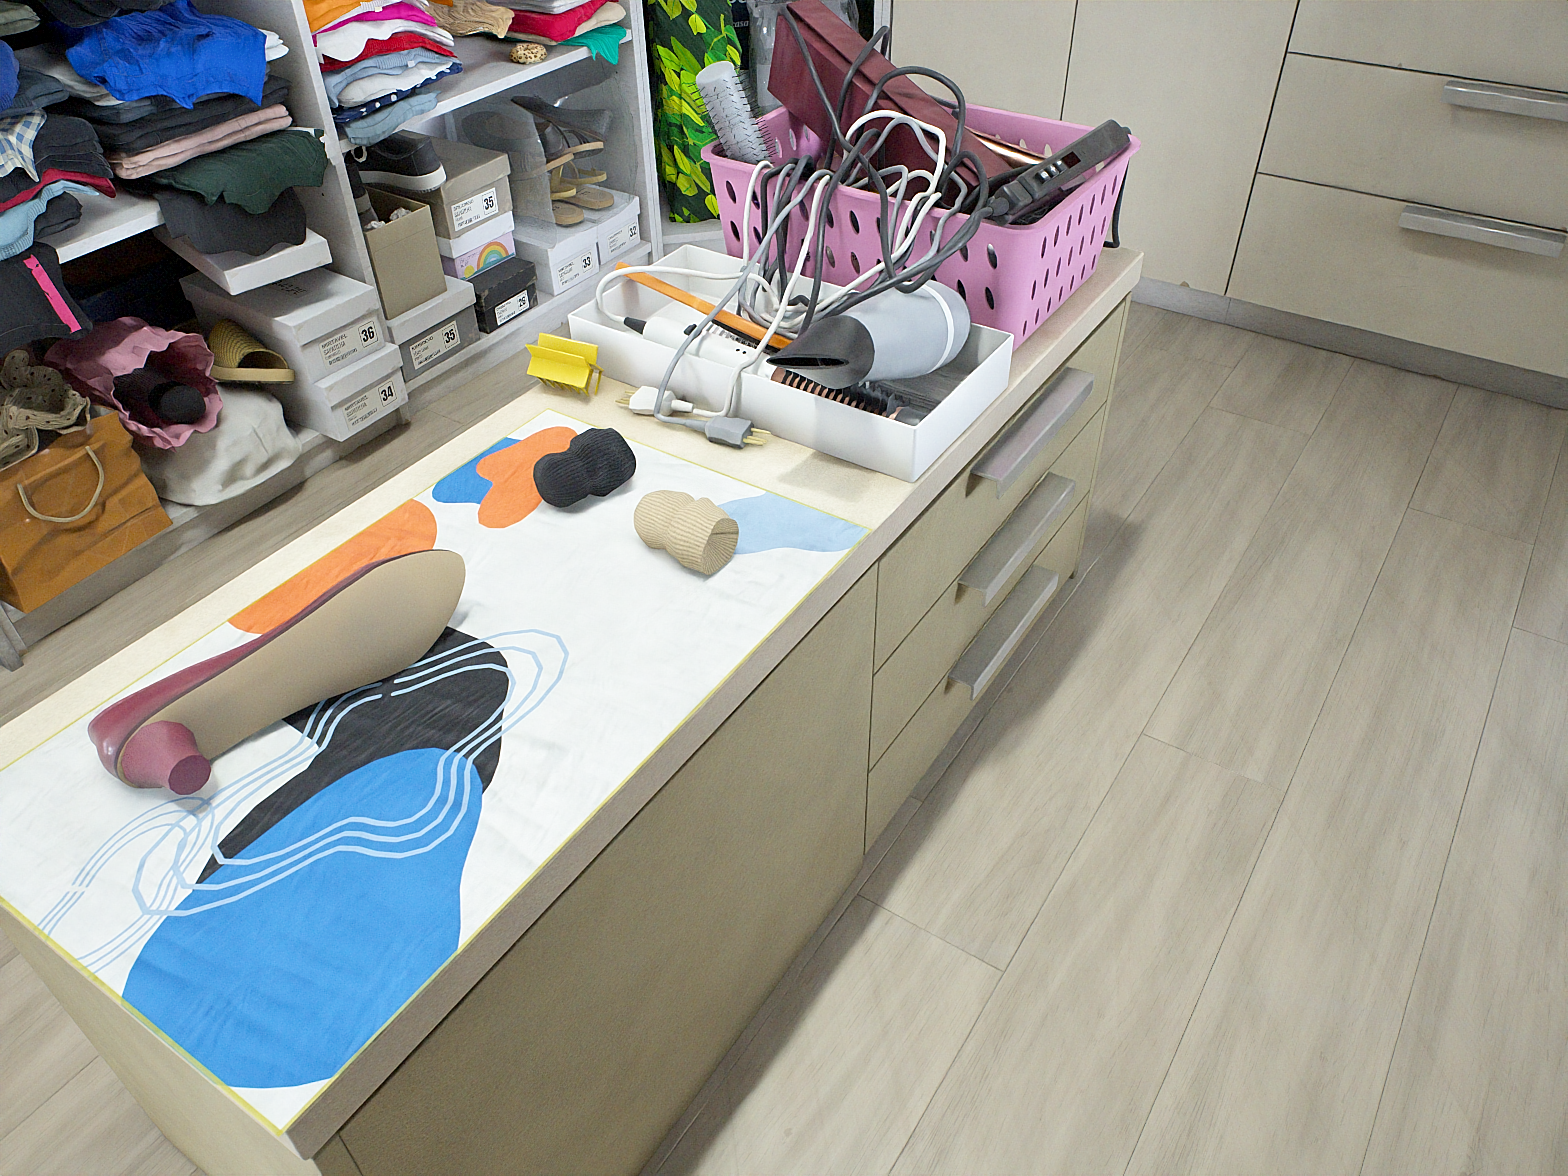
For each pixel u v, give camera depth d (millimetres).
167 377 1824
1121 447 1974
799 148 1398
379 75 1786
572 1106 900
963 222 1114
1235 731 1480
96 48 1516
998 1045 1164
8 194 1401
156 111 1552
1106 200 1261
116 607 1695
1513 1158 1073
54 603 1643
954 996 1205
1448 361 2108
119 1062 946
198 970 676
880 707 1182
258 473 1799
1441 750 1451
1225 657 1582
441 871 727
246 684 788
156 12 1644
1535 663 1565
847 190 1168
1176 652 1591
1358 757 1444
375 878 724
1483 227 1880
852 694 1101
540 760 795
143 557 1735
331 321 1811
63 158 1453
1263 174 2053
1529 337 1960
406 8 1778
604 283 1182
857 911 1285
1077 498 1563
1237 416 2043
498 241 2175
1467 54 1791
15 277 1427
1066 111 2182
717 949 1039
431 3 2037
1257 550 1758
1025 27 2138
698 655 872
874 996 1207
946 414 1048
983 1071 1144
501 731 816
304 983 669
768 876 1083
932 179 1162
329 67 1724
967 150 1134
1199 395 2099
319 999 661
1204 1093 1124
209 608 923
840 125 1295
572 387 1151
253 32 1596
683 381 1129
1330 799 1394
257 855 738
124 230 1533
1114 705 1517
